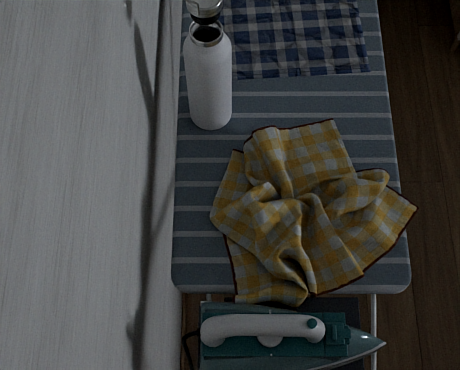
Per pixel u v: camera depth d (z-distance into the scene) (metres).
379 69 1.159
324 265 0.993
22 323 0.427
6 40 0.397
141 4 0.994
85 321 0.612
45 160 0.480
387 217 1.029
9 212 0.402
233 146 1.093
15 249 0.413
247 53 1.176
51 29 0.496
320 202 0.998
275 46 1.183
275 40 1.189
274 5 1.225
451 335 1.825
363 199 1.015
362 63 1.165
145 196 1.041
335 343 0.884
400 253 1.007
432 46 2.265
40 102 0.468
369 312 1.855
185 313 1.800
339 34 1.194
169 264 1.445
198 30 0.941
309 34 1.194
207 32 0.966
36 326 0.458
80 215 0.592
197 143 1.096
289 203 0.987
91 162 0.638
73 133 0.565
